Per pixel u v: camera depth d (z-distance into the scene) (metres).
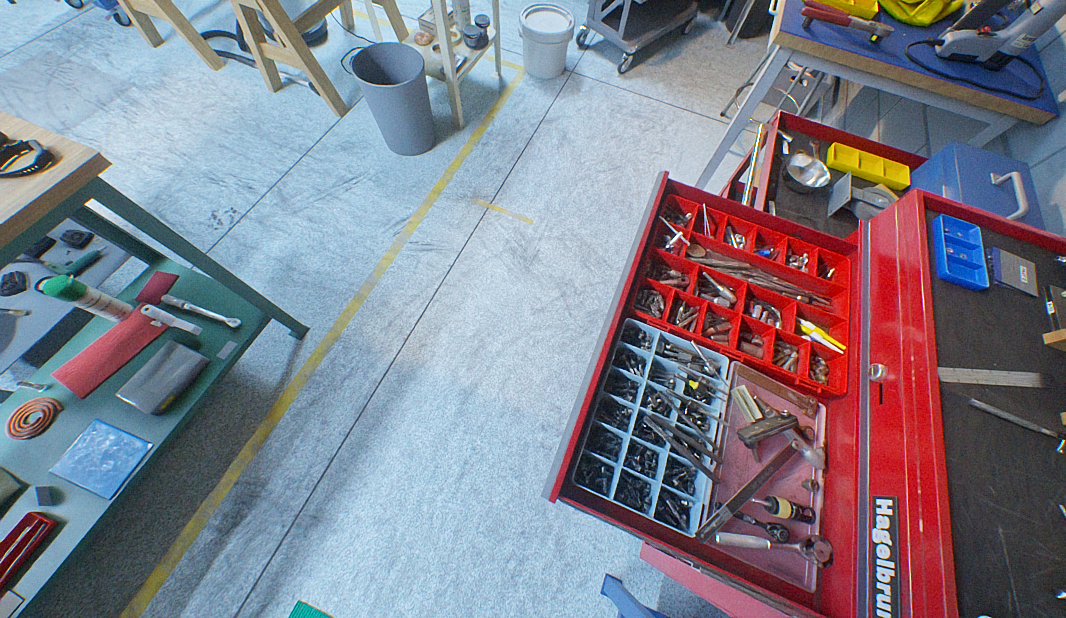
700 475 0.513
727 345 0.601
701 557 0.489
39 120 1.829
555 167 1.952
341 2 1.979
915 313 0.511
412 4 2.492
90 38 2.111
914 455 0.437
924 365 0.469
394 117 1.684
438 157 1.920
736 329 0.600
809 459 0.534
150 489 1.207
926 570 0.381
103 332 1.198
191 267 1.553
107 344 1.180
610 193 1.903
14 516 0.976
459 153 1.942
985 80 0.959
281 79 2.084
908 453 0.445
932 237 0.583
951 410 0.461
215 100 1.976
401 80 1.815
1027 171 0.867
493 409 1.397
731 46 2.555
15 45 2.041
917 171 0.972
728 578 0.450
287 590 1.123
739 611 0.615
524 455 1.336
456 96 1.861
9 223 0.630
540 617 1.141
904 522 0.419
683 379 0.548
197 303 1.263
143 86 1.980
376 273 1.605
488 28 2.020
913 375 0.478
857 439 0.505
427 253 1.668
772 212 0.917
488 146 1.981
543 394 1.435
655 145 2.081
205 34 2.161
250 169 1.796
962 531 0.402
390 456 1.302
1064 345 0.502
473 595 1.152
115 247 1.351
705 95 2.307
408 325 1.515
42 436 1.060
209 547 1.154
